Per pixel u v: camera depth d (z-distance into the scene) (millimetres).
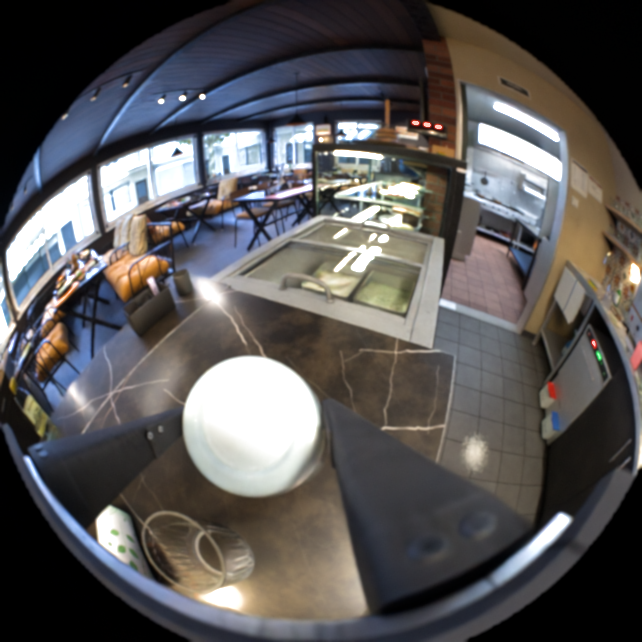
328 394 301
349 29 500
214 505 180
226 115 3370
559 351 1254
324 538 163
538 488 683
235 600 83
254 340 375
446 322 1838
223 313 430
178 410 88
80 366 1343
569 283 978
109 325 1526
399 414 275
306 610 85
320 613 82
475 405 1235
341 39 717
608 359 497
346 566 136
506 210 3179
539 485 696
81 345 1566
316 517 182
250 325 403
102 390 268
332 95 2868
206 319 417
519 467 849
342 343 370
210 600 70
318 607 90
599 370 540
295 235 822
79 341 1612
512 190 3269
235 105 2737
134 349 351
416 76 1425
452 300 2086
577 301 859
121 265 1966
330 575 127
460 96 776
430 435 250
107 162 1812
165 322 411
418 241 831
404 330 422
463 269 2625
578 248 938
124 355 337
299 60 1146
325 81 2063
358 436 56
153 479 185
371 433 57
